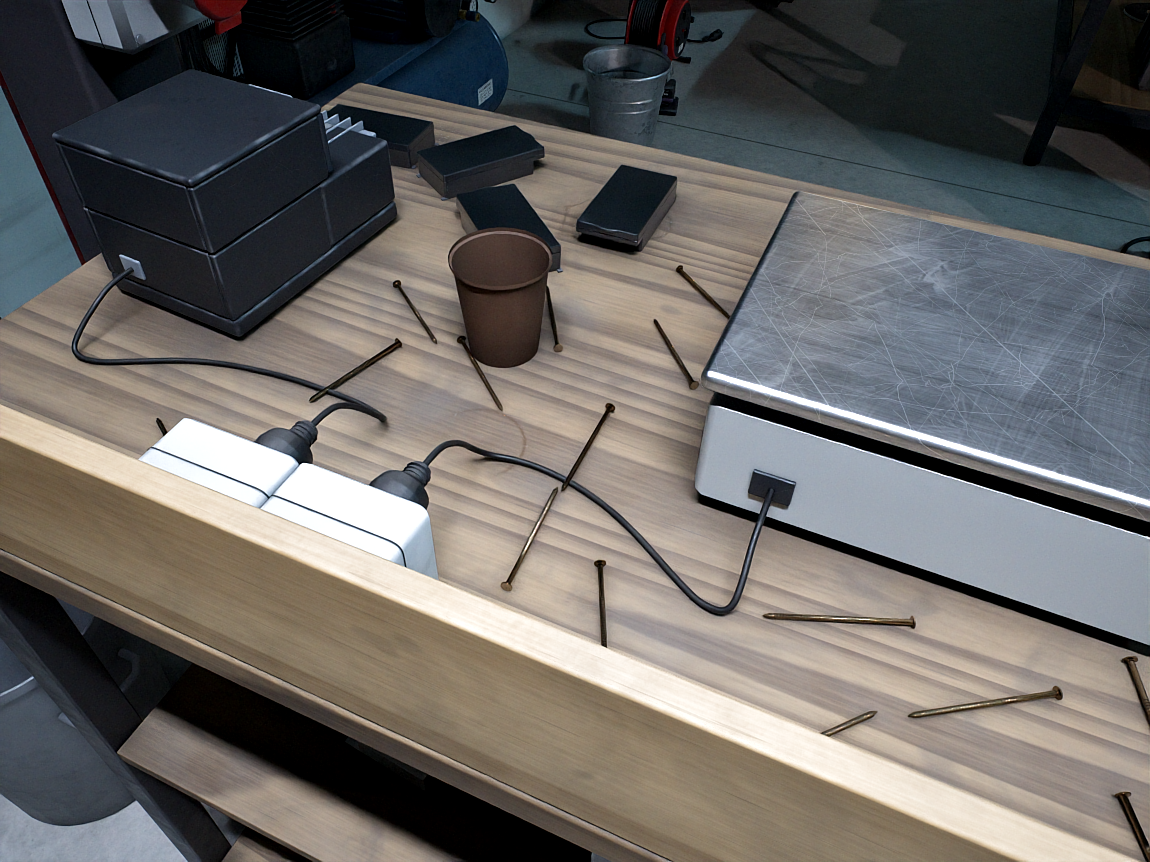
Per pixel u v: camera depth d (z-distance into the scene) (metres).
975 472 0.444
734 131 2.921
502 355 0.619
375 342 0.647
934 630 0.478
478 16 2.214
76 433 0.574
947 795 0.283
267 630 0.411
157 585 0.433
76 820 1.261
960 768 0.423
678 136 2.887
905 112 3.051
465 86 2.313
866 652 0.468
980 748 0.430
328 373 0.621
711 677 0.455
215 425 0.581
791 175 2.713
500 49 2.445
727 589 0.495
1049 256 0.545
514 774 0.399
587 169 0.841
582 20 3.620
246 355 0.633
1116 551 0.428
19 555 0.497
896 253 0.544
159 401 0.597
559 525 0.526
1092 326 0.494
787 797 0.306
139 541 0.404
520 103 3.043
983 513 0.447
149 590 0.443
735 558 0.511
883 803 0.282
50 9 0.630
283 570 0.358
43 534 0.455
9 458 0.404
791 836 0.324
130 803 1.296
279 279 0.653
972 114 3.050
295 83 1.873
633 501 0.541
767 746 0.294
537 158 0.824
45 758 1.119
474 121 0.910
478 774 0.417
